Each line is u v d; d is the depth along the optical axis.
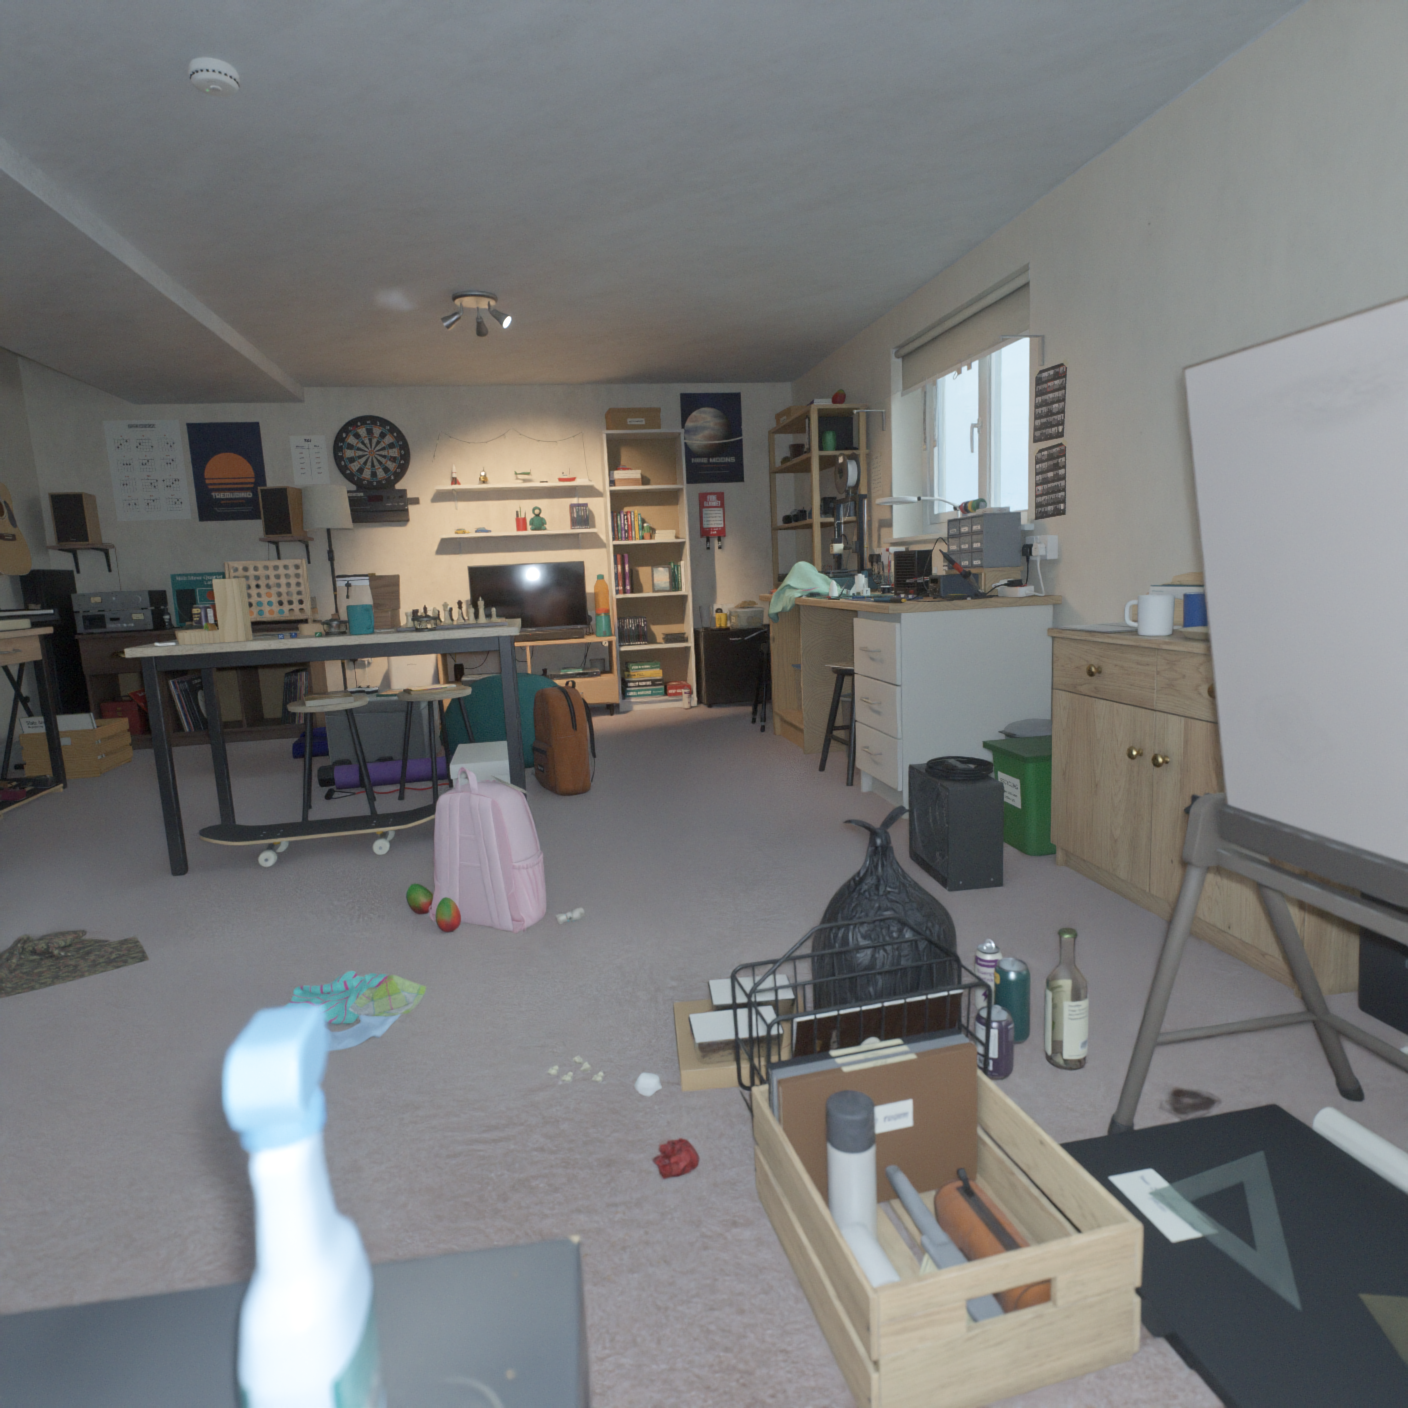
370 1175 1.416
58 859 3.207
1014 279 3.385
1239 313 2.338
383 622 3.313
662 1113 1.541
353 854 3.103
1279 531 1.071
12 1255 1.279
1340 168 2.026
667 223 3.246
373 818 3.211
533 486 5.801
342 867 2.966
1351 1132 1.345
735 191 2.997
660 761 4.378
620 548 6.108
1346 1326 1.033
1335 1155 1.320
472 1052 1.769
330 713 4.368
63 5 1.897
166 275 3.516
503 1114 1.560
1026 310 3.389
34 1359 0.559
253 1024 0.460
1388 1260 1.124
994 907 2.372
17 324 3.778
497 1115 1.558
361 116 2.404
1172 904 2.152
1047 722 3.049
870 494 4.926
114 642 5.258
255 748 5.258
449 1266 0.619
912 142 2.704
